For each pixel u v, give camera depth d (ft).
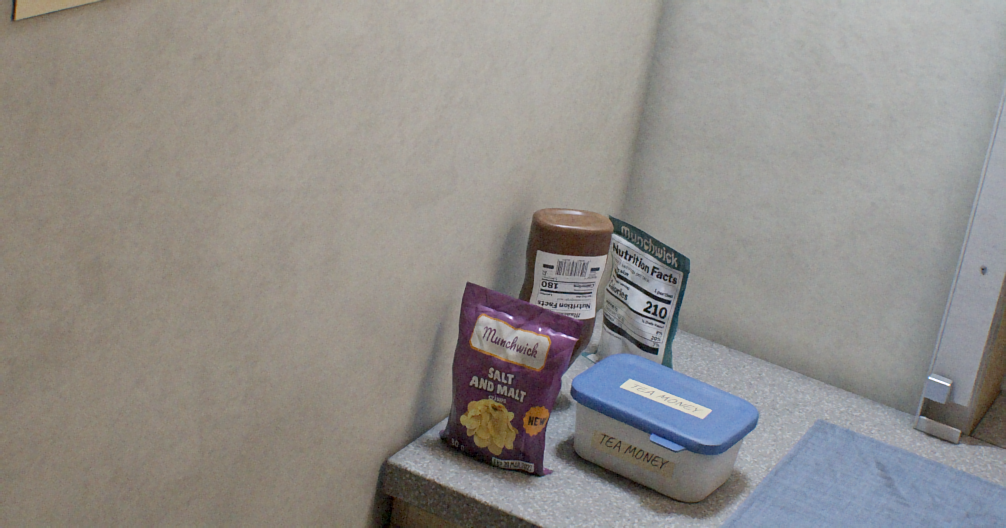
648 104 7.022
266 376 5.146
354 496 5.891
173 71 4.296
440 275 5.932
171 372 4.704
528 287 6.278
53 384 4.266
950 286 6.654
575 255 6.203
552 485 5.986
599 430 6.087
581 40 6.323
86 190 4.146
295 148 4.894
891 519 6.111
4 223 3.923
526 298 6.286
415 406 6.082
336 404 5.577
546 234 6.173
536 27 5.972
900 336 6.797
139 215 4.361
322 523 5.749
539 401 5.903
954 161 6.521
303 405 5.393
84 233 4.190
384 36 5.121
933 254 6.652
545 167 6.398
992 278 6.457
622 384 6.166
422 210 5.671
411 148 5.477
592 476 6.078
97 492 4.573
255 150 4.723
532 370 5.882
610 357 6.315
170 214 4.475
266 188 4.830
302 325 5.236
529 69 6.027
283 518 5.507
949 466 6.520
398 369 5.880
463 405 5.991
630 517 5.880
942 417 6.801
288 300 5.120
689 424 5.986
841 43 6.600
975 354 6.563
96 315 4.334
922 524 6.112
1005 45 6.321
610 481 6.067
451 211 5.853
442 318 6.049
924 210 6.623
